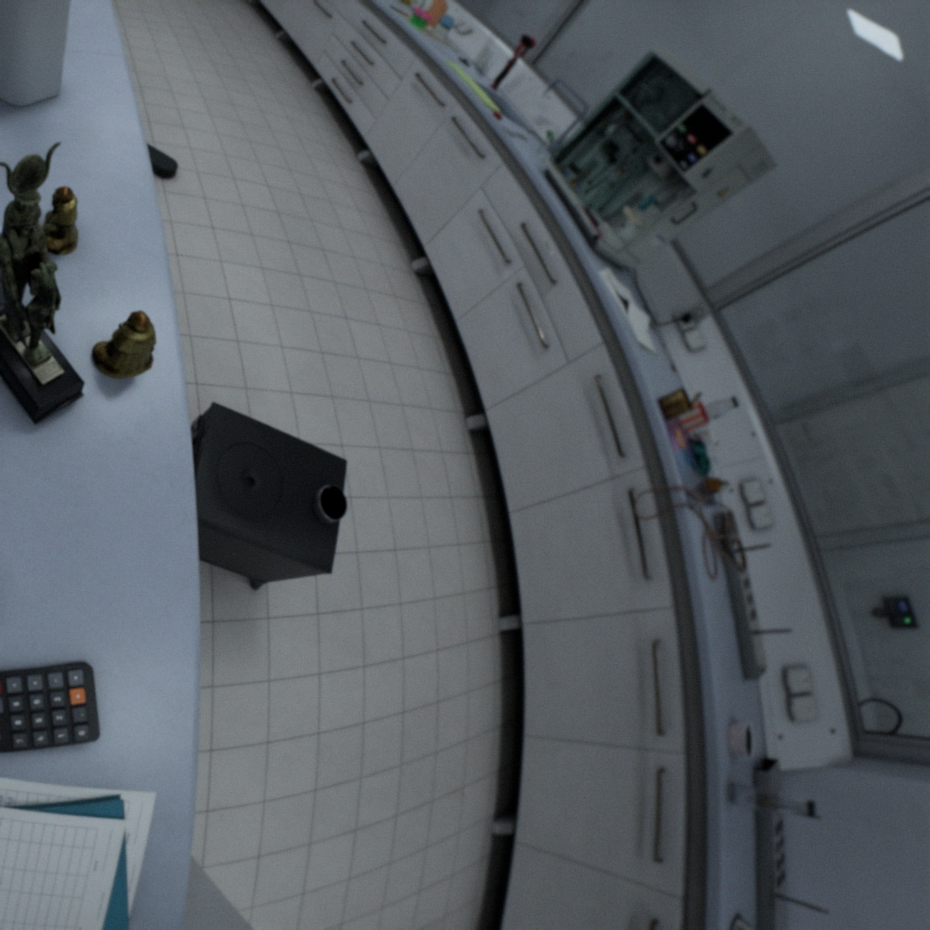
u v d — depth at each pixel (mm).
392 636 1273
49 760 409
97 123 745
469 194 1389
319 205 1984
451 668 1222
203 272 1753
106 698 433
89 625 459
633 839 420
